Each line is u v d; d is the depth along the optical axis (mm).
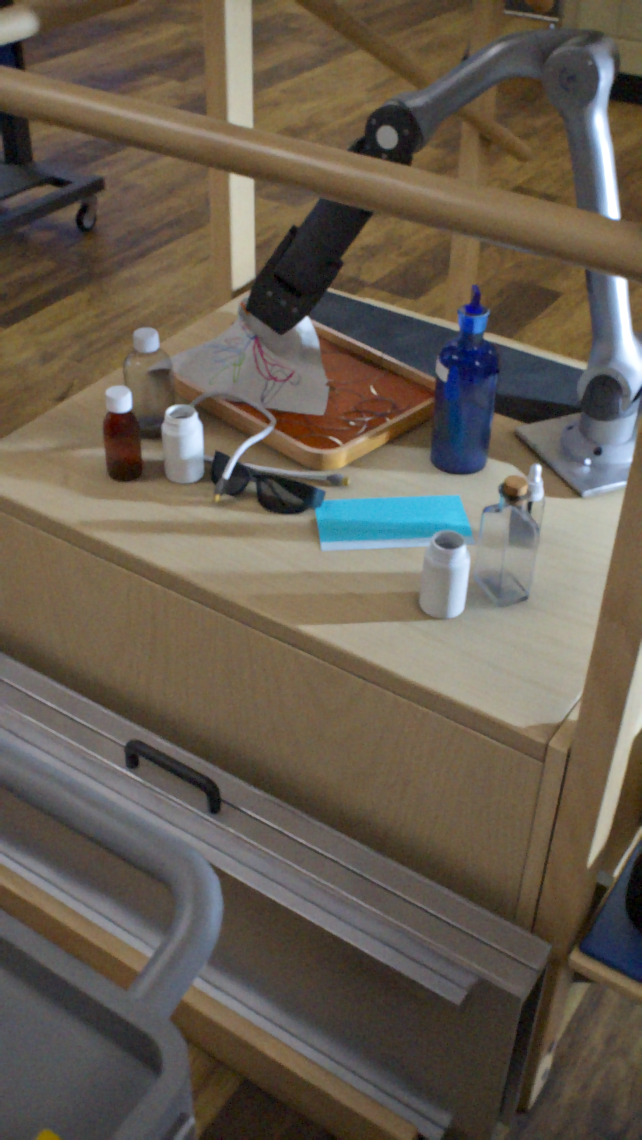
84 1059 618
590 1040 1571
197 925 635
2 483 1465
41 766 710
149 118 1051
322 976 1394
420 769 1269
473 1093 1340
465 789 1245
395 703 1238
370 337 1774
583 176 1339
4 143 3569
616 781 1165
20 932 635
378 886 1301
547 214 892
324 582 1328
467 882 1323
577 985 1634
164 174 3939
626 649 1034
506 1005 1219
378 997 1349
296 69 4866
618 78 4586
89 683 1553
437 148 4178
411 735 1249
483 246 3538
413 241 3557
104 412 1599
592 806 1154
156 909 1542
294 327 1667
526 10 4751
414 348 1750
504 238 913
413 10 5621
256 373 1597
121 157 4053
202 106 4483
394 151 1408
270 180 1010
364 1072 1454
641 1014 1602
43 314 3147
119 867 1540
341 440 1529
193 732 1475
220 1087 1512
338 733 1316
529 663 1231
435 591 1262
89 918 1635
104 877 1578
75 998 620
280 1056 1449
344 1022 1420
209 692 1413
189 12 5519
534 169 4038
